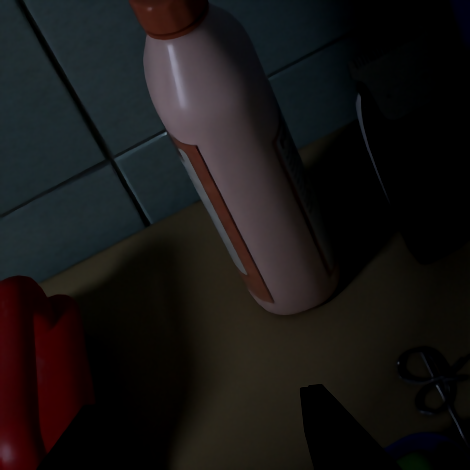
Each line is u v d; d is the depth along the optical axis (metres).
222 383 0.676
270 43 0.723
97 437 0.261
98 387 0.708
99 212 0.774
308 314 0.682
